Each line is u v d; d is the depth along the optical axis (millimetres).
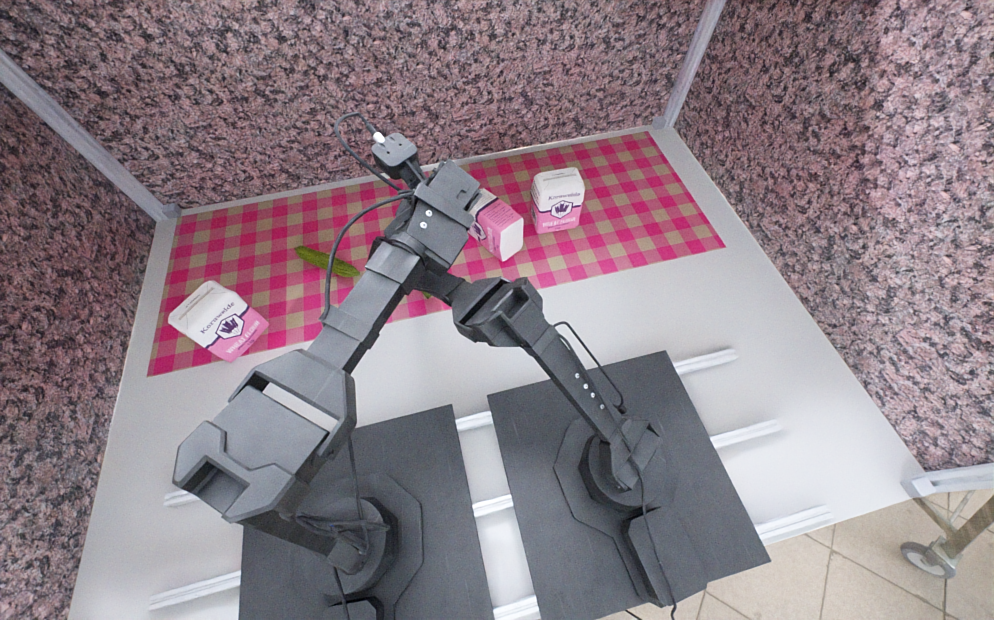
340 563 494
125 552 675
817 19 734
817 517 673
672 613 586
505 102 1032
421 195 409
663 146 1167
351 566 504
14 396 628
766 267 951
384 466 714
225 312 767
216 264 971
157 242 1007
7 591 565
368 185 1099
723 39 953
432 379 821
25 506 610
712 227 1013
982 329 602
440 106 997
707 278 937
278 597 621
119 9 697
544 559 642
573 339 863
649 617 1263
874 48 657
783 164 870
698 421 748
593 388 552
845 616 1259
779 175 885
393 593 615
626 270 951
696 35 996
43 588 609
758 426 748
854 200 741
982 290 592
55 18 687
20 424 628
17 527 594
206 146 937
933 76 592
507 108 1049
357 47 840
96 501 715
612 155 1149
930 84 598
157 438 768
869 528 1378
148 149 910
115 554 674
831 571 1318
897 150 657
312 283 940
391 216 1042
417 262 397
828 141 764
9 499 592
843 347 827
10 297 655
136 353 857
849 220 758
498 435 739
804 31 762
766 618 1259
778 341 856
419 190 409
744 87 925
